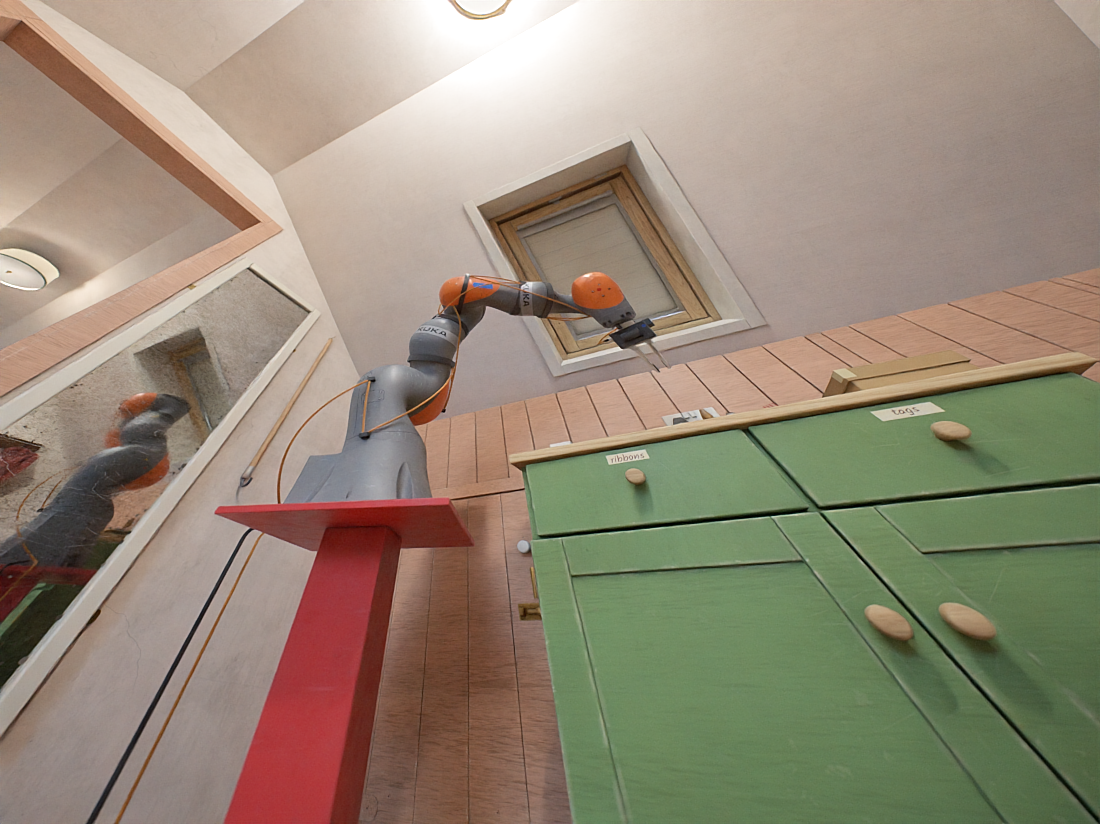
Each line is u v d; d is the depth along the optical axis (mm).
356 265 1655
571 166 1336
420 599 939
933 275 1016
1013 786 275
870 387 632
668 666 405
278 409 1183
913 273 1030
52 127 1547
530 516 627
